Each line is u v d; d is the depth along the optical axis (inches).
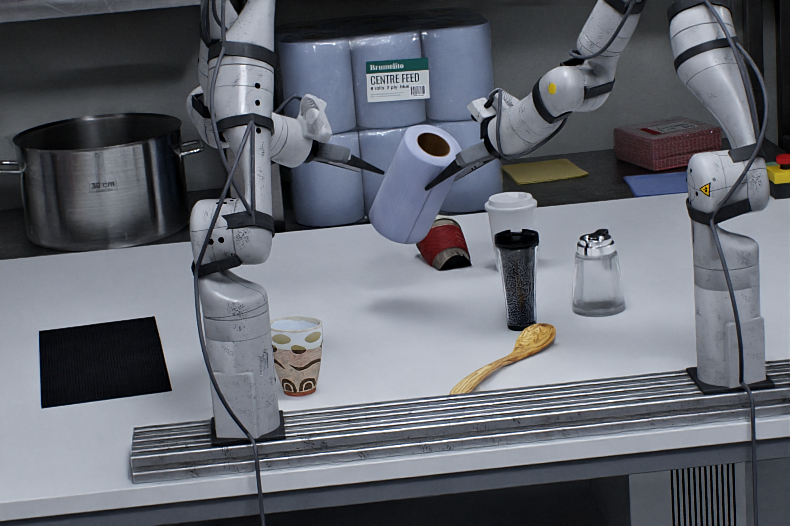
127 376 122.06
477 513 147.45
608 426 106.48
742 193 104.22
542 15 176.07
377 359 121.98
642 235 145.09
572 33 176.82
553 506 147.62
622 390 108.70
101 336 130.61
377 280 138.98
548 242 145.23
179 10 172.35
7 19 149.57
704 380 108.02
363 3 173.99
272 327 117.10
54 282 145.07
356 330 128.06
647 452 107.03
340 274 141.22
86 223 156.78
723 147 176.01
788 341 119.25
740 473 133.16
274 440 105.18
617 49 114.31
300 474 105.04
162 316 134.51
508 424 105.90
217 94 103.96
